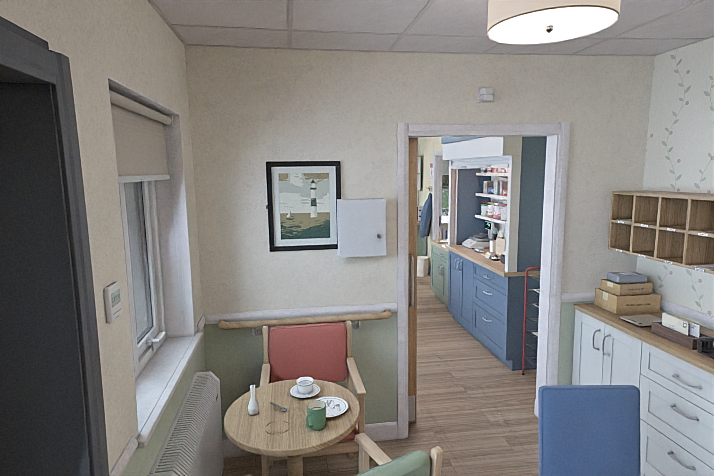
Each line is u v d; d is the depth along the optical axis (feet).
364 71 9.179
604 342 9.473
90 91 4.376
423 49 9.083
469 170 17.778
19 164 3.687
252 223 9.249
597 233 10.492
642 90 10.171
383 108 9.340
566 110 9.963
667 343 8.209
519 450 9.948
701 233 8.167
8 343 3.860
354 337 9.929
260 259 9.375
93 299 4.121
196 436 6.706
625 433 6.574
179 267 8.314
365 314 9.615
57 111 3.700
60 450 4.047
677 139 9.579
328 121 9.204
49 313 3.876
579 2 4.715
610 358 9.492
